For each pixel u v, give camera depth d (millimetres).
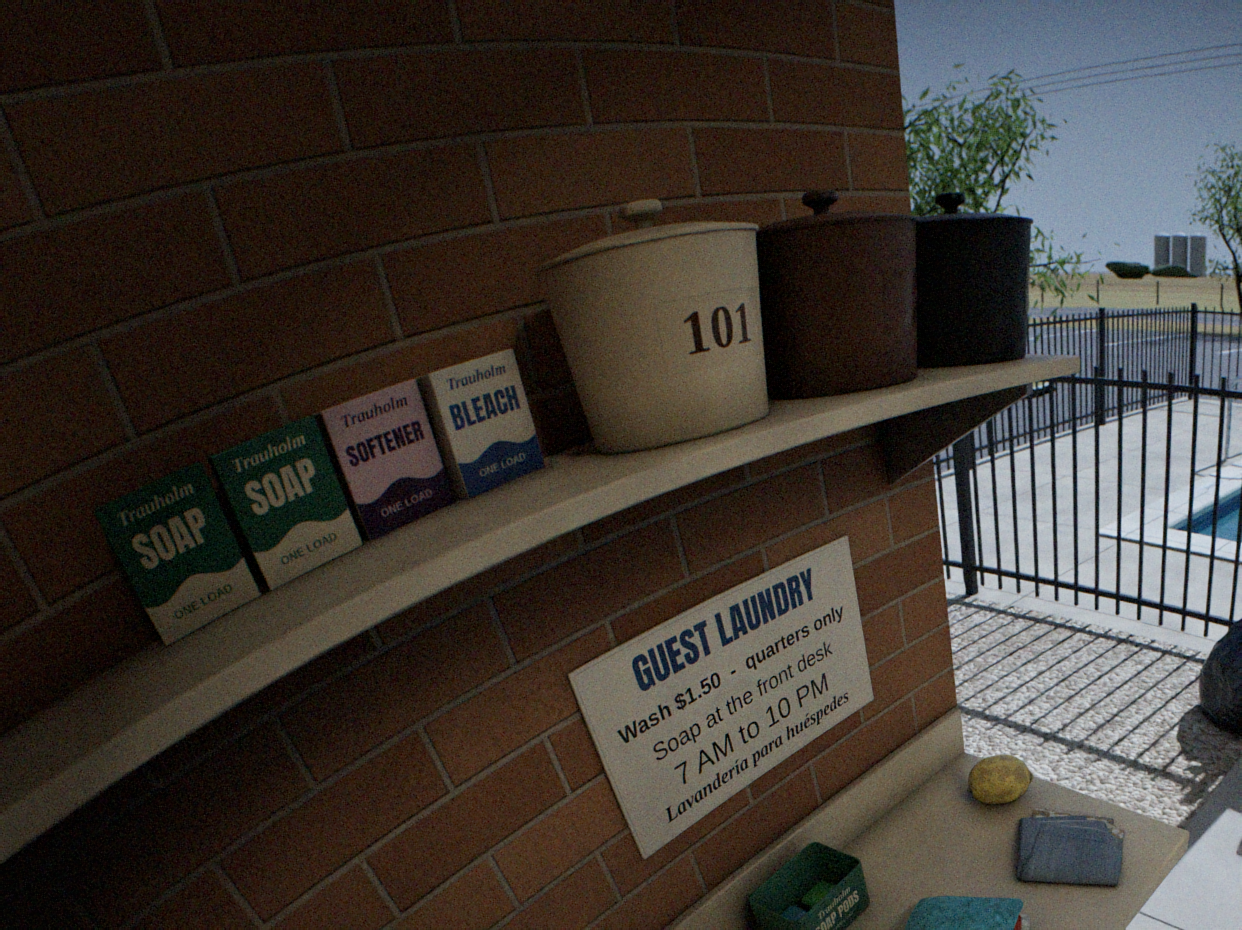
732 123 547
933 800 1201
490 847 677
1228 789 2697
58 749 250
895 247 556
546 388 548
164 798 406
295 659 313
